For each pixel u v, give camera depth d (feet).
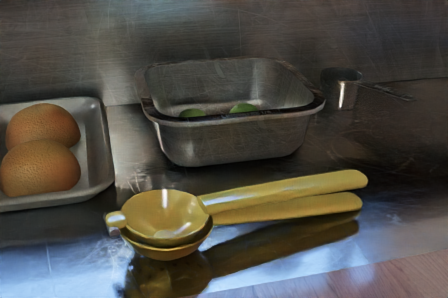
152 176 1.676
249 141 1.672
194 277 1.274
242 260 1.331
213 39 2.119
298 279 1.259
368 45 2.309
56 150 1.575
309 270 1.301
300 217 1.495
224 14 2.081
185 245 1.354
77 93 2.082
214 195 1.361
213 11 2.064
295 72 1.911
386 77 2.411
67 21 1.941
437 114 2.122
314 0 2.147
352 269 1.291
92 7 1.941
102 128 1.800
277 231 1.437
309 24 2.192
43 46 1.962
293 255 1.350
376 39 2.305
